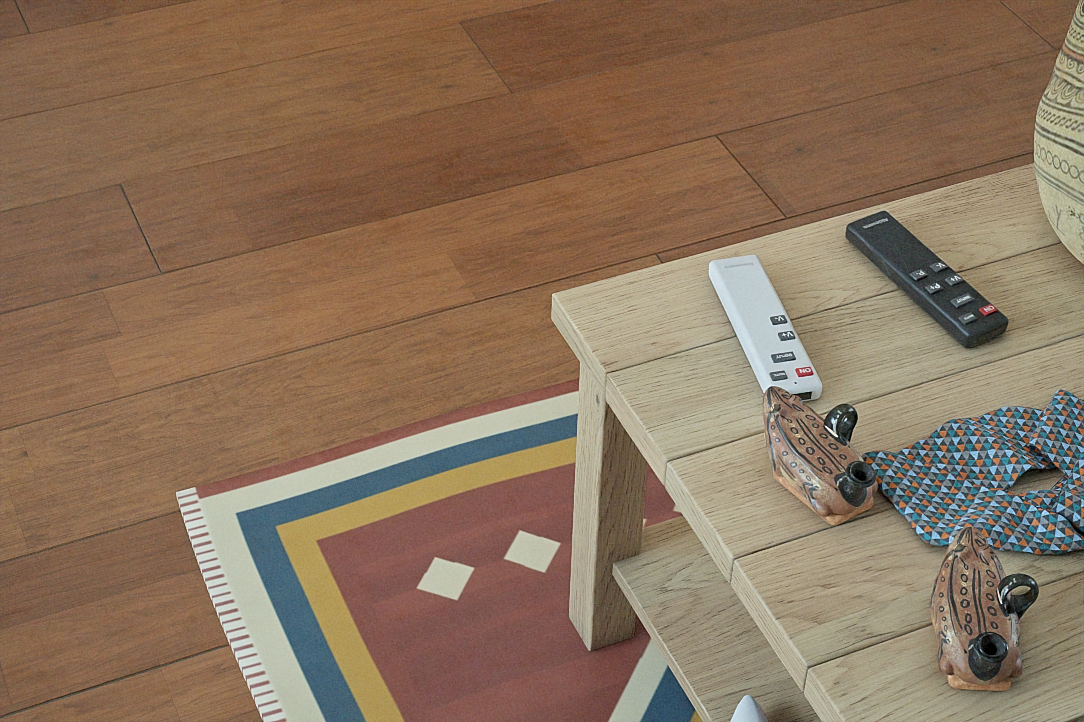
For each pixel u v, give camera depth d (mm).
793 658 1365
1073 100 1599
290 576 1936
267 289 2282
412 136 2518
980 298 1621
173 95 2575
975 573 1361
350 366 2184
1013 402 1554
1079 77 1605
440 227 2377
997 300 1648
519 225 2383
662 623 1751
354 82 2607
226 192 2419
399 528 1991
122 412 2121
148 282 2287
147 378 2163
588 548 1796
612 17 2743
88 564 1956
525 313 2259
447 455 2068
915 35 2724
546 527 1999
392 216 2393
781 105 2589
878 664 1351
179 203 2400
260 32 2695
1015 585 1335
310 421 2117
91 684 1843
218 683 1847
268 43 2674
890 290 1657
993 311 1606
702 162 2488
